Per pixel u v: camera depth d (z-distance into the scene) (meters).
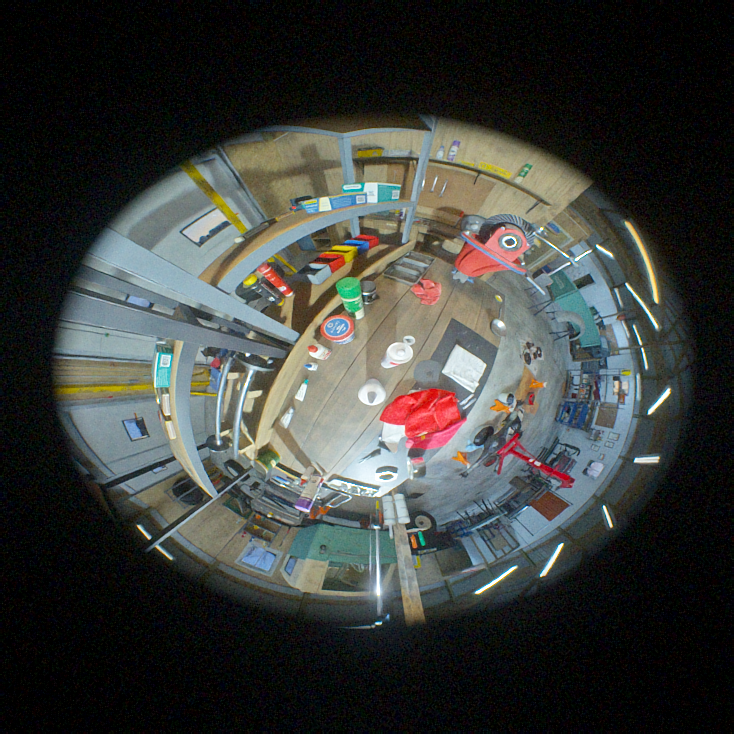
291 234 0.090
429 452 0.432
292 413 0.425
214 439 0.313
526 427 1.296
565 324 1.456
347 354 0.449
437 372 0.445
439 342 0.452
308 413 0.438
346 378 0.445
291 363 0.369
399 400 0.406
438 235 0.603
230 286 0.094
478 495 1.202
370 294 0.389
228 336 0.152
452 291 0.466
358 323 0.454
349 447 0.433
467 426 1.303
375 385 0.224
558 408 1.312
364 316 0.455
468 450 1.284
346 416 0.439
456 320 0.457
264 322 0.222
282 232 0.077
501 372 1.337
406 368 0.448
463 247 0.210
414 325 0.455
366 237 0.426
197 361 0.979
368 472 0.425
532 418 1.304
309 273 0.451
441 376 0.444
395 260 0.450
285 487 0.462
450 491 1.232
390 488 0.420
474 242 0.143
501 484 1.210
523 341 1.366
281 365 0.445
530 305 1.421
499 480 1.224
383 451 0.432
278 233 0.077
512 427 1.138
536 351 1.355
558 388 1.337
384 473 0.402
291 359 0.358
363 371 0.446
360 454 0.430
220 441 0.328
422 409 0.391
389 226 0.651
